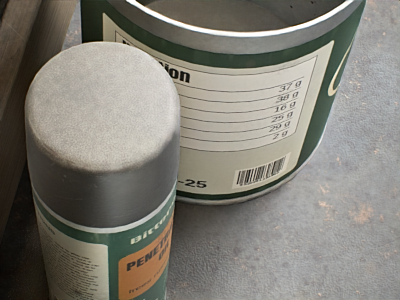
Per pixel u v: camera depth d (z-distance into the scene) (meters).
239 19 0.670
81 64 0.413
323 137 0.637
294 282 0.589
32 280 0.578
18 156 0.588
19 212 0.598
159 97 0.407
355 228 0.608
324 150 0.632
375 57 0.669
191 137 0.544
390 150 0.636
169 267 0.588
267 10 0.675
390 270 0.596
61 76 0.409
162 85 0.410
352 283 0.591
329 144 0.635
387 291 0.589
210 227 0.602
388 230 0.609
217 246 0.597
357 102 0.651
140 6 0.466
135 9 0.470
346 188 0.621
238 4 0.676
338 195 0.618
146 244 0.461
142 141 0.397
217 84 0.497
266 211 0.610
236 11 0.673
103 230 0.433
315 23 0.468
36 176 0.421
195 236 0.599
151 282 0.508
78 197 0.409
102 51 0.416
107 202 0.411
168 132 0.401
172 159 0.418
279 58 0.483
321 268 0.594
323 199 0.616
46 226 0.456
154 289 0.522
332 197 0.617
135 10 0.471
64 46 0.657
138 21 0.476
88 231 0.434
